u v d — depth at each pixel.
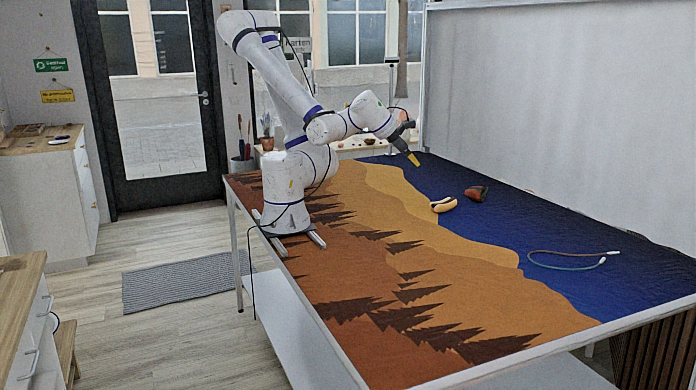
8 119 3.775
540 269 1.640
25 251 3.393
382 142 4.815
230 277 3.394
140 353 2.625
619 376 2.300
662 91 1.738
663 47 1.706
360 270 1.648
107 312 3.007
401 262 1.700
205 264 3.584
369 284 1.559
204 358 2.580
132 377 2.446
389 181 2.574
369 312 1.407
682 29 1.648
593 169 2.041
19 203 3.289
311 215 2.128
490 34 2.503
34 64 3.807
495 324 1.344
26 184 3.271
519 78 2.362
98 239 4.043
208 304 3.080
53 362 1.858
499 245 1.820
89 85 3.998
